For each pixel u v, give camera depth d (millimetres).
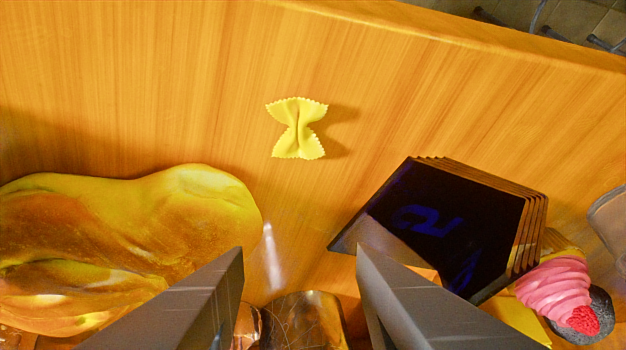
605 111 256
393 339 75
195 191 208
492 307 412
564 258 317
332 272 328
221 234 209
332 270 326
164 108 193
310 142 217
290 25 177
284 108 199
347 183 256
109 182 204
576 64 227
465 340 60
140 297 220
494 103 232
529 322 410
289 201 257
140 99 187
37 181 197
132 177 219
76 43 165
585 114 254
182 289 76
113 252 191
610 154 288
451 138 246
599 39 1353
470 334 61
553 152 274
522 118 246
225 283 84
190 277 81
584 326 305
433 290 75
